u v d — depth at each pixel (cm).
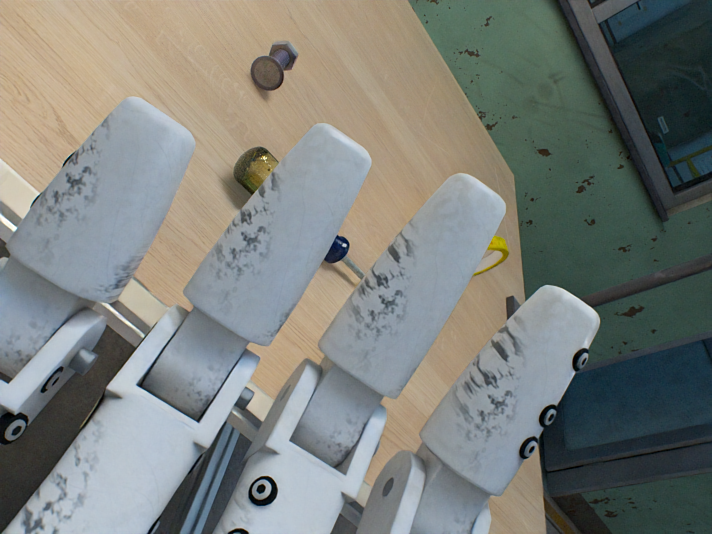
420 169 66.8
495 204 7.5
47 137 25.8
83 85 28.8
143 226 6.5
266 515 6.4
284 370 33.1
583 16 142.6
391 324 7.4
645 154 162.8
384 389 7.5
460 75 154.6
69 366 6.8
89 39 30.4
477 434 7.4
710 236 172.1
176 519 89.5
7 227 27.6
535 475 59.7
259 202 7.0
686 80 427.6
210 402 7.3
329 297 40.1
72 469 5.9
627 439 272.8
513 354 7.5
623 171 163.8
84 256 6.3
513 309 72.6
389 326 7.4
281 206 6.9
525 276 195.4
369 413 7.6
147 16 35.2
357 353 7.4
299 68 50.3
